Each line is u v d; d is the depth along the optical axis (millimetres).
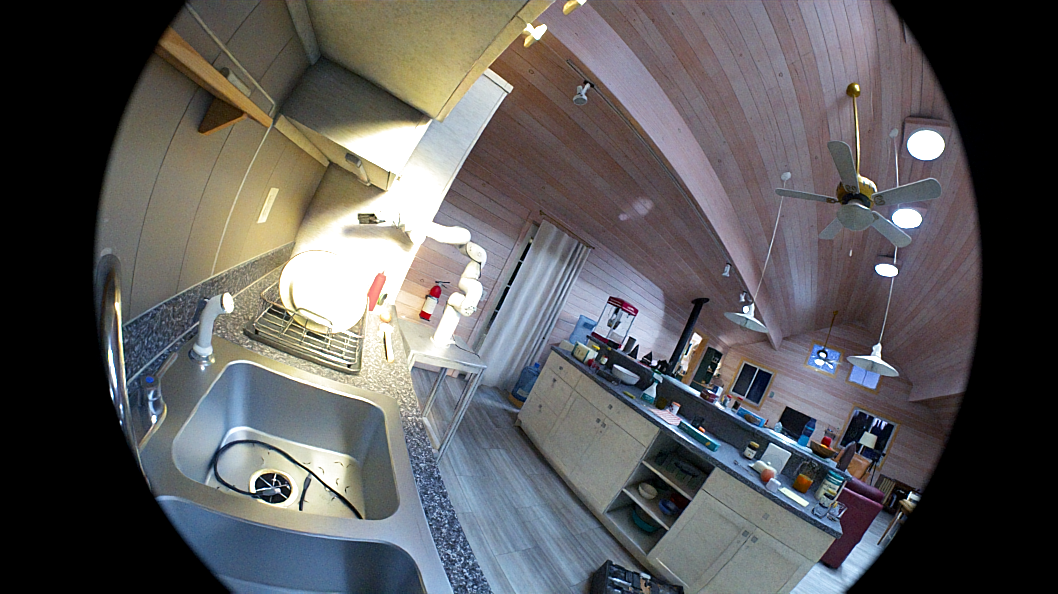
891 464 2599
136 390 147
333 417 533
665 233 3281
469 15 259
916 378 2724
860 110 1228
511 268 3193
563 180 2779
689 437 1430
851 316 4573
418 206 1391
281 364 485
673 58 1508
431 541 306
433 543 304
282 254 940
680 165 1999
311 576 200
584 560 1141
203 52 144
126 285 145
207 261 381
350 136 541
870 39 753
